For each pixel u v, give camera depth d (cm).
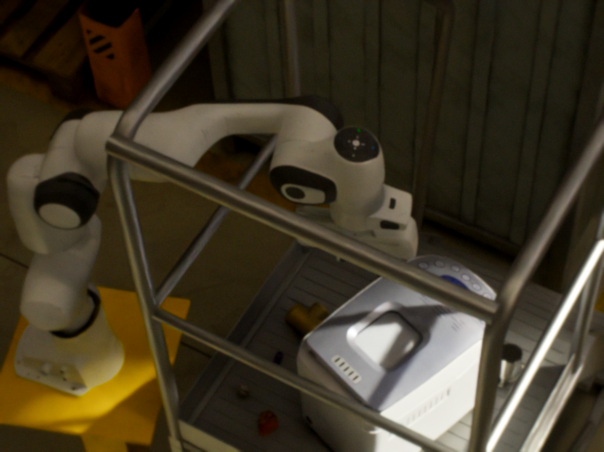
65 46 465.4
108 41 440.1
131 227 227.8
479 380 206.0
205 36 223.5
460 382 269.9
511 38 351.5
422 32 365.8
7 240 439.6
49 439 400.0
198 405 291.2
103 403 289.8
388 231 237.3
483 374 203.9
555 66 350.8
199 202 445.2
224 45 415.1
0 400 291.1
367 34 377.8
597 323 356.0
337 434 273.2
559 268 409.5
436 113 357.1
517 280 194.7
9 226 442.6
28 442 399.7
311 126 228.6
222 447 279.2
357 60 389.5
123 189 219.7
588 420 377.6
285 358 296.7
